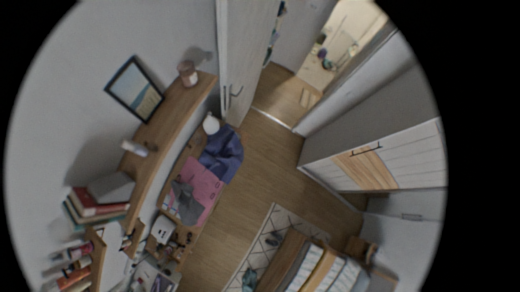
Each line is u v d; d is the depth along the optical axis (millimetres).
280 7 449
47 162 112
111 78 190
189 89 397
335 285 863
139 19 138
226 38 301
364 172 800
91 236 265
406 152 316
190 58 402
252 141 1728
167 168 756
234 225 1576
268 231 1555
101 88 180
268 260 1496
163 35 230
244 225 1575
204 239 1550
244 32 356
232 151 782
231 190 1637
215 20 336
